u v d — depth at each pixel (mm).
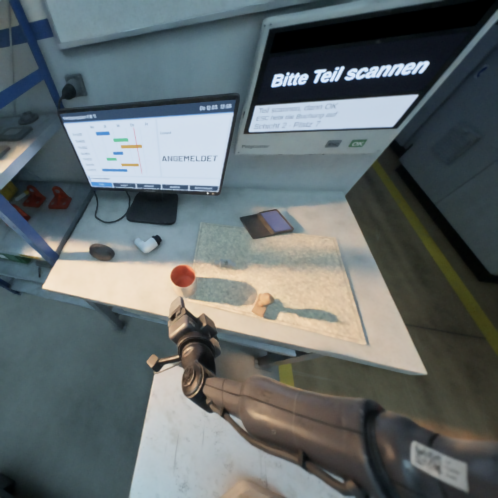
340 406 151
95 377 1296
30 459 1113
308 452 155
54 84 736
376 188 1810
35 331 1545
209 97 493
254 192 854
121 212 917
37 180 1208
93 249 768
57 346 1451
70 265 785
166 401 516
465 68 1501
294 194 811
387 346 482
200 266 685
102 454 1077
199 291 634
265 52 493
